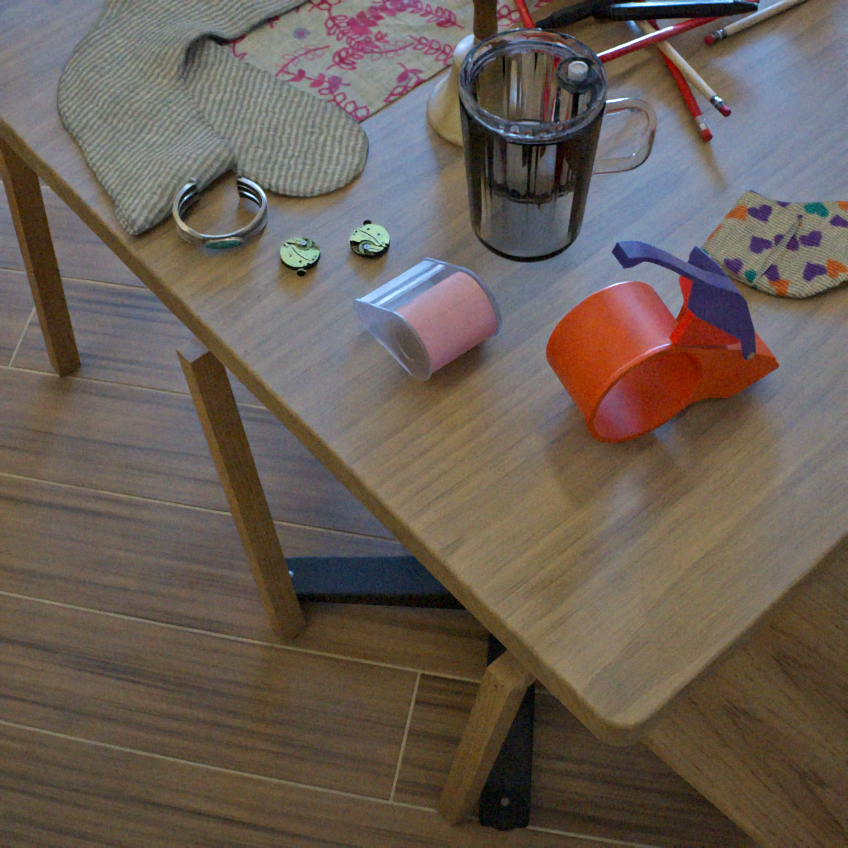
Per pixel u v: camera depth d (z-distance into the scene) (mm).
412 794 1526
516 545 834
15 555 1706
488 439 875
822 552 824
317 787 1535
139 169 995
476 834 1499
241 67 1060
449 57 1065
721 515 840
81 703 1596
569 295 936
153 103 1037
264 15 1087
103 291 1931
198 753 1559
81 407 1824
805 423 874
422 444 875
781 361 901
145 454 1781
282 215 983
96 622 1653
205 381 1320
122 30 1085
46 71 1076
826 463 858
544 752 1548
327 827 1508
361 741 1562
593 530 838
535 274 946
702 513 841
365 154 1008
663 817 1501
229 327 930
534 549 832
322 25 1091
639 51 1066
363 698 1591
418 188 993
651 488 852
